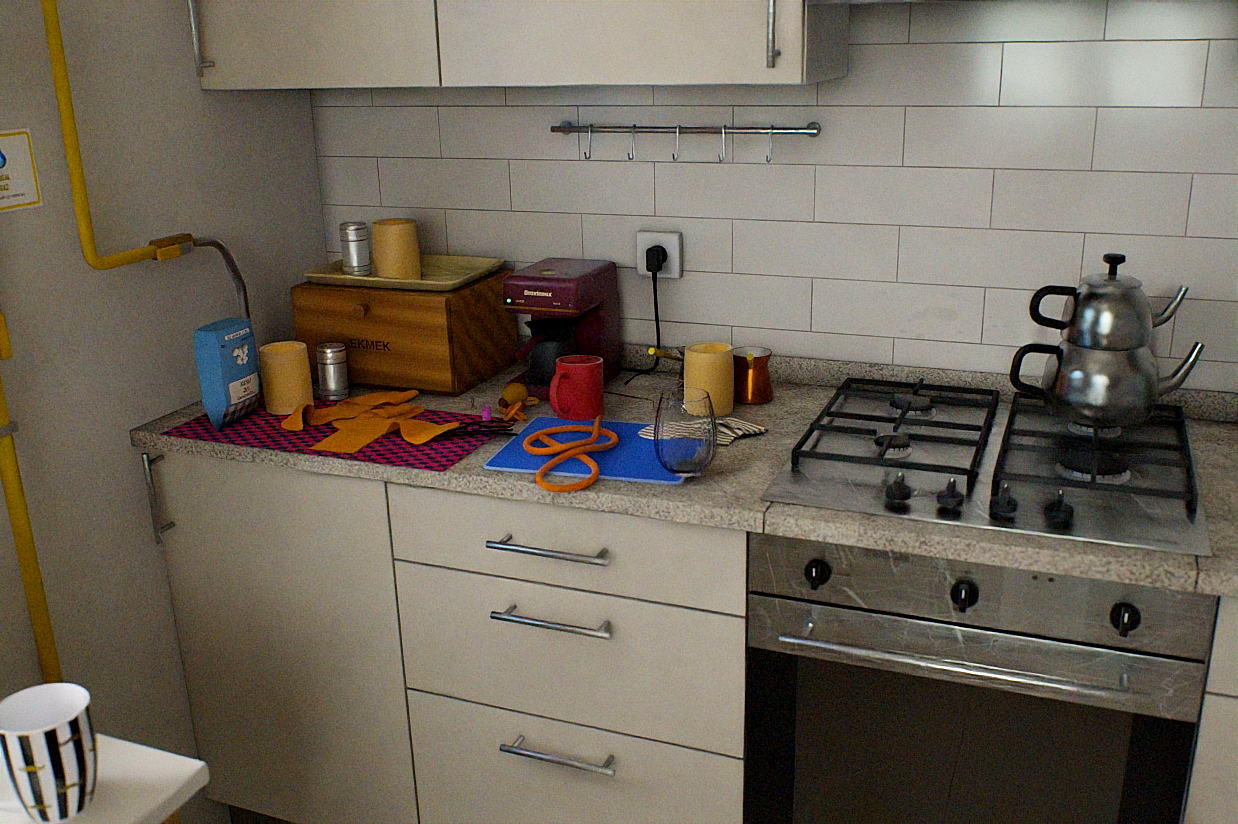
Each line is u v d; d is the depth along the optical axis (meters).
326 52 1.954
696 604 1.706
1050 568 1.457
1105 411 1.759
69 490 1.894
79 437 1.902
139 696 2.087
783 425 1.933
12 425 1.706
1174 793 1.510
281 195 2.318
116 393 1.967
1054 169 1.878
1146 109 1.801
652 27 1.731
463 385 2.145
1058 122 1.855
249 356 1.985
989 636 1.541
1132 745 1.512
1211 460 1.730
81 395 1.898
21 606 1.826
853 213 2.024
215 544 2.045
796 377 2.149
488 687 1.907
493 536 1.808
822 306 2.096
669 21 1.719
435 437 1.885
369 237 2.418
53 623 1.889
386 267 2.136
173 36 2.005
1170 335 1.888
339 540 1.932
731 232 2.118
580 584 1.774
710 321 2.187
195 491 2.024
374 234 2.131
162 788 1.281
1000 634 1.535
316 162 2.411
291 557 1.985
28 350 1.792
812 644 1.584
